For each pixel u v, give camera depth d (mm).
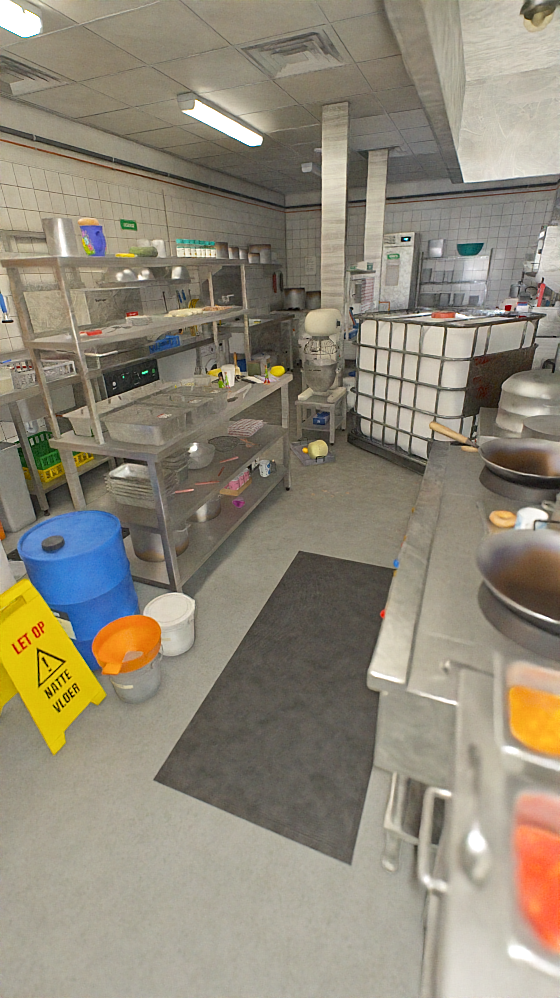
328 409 4797
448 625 1075
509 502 1615
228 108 3664
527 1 1799
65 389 3394
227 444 3016
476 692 765
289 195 7838
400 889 1250
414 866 1297
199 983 1098
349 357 4677
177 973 1115
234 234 6491
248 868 1306
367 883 1265
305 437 4399
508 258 7073
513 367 3432
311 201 7752
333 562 2643
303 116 3926
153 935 1180
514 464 1833
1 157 3304
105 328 2097
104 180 4204
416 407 3573
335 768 1554
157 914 1219
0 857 1352
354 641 2079
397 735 987
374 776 1530
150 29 2443
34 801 1494
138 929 1192
